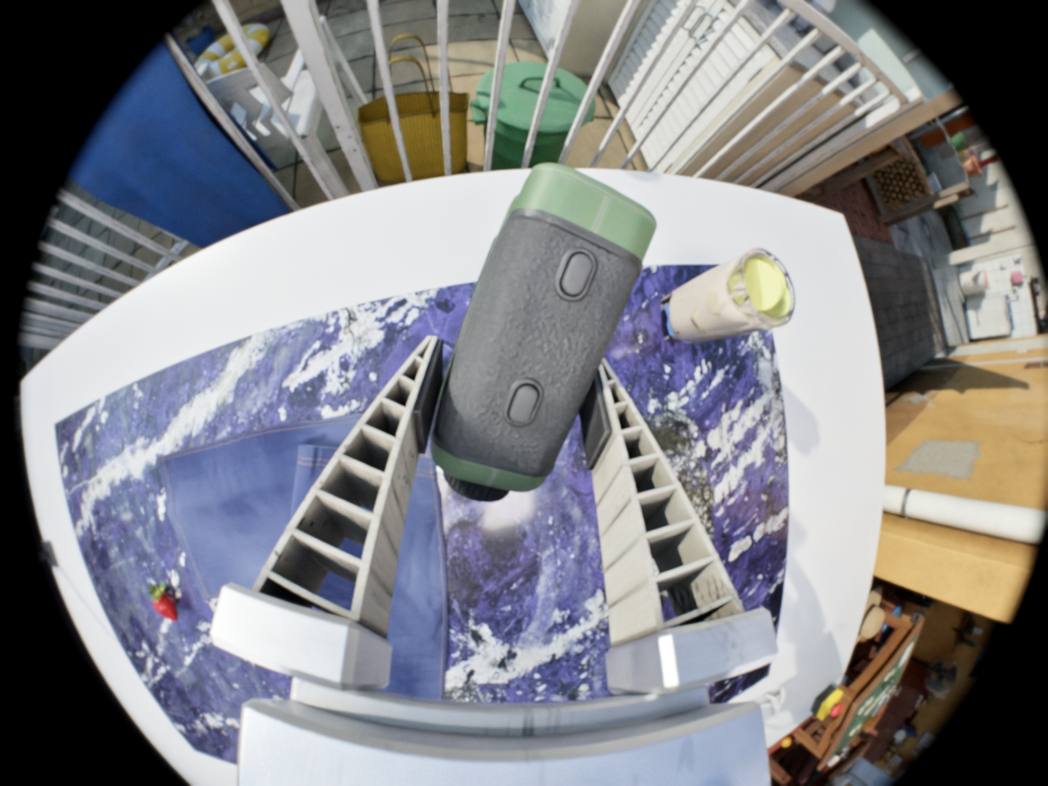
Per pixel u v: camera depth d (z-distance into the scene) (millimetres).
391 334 317
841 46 272
